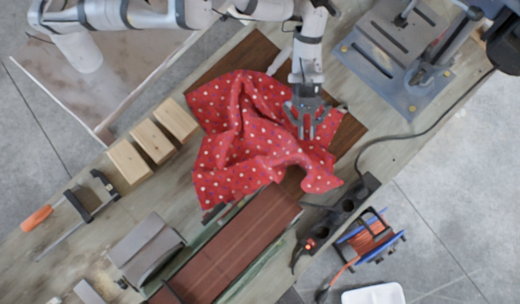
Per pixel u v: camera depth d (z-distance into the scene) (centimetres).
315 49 125.3
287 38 158.5
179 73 247.3
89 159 235.6
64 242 141.3
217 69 155.5
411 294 219.3
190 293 113.9
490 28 103.8
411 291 219.6
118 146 144.3
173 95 153.3
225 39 252.3
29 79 246.4
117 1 112.3
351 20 160.2
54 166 234.7
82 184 145.8
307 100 119.1
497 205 229.8
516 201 230.4
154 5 160.2
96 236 141.8
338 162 147.6
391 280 220.9
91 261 139.9
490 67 155.8
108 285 138.1
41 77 153.5
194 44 251.6
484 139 238.3
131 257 128.3
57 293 137.6
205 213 143.6
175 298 113.6
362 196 138.6
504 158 235.8
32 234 141.9
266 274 139.0
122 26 115.1
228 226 118.0
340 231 142.2
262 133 144.3
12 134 238.8
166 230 130.5
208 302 113.4
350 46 154.2
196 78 154.8
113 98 151.7
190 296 113.8
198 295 113.8
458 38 119.8
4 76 246.9
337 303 218.3
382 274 221.6
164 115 146.9
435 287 220.1
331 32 159.0
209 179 145.1
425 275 221.5
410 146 149.0
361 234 202.9
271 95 152.6
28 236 141.8
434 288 220.0
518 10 91.6
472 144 237.7
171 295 113.8
